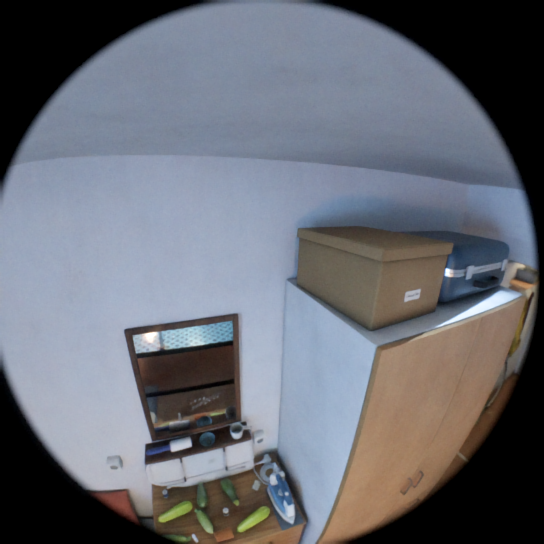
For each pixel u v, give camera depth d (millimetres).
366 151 705
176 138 581
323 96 327
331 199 1074
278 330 1187
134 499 1221
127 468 1135
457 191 1351
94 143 566
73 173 724
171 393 1076
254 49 214
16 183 660
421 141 527
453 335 701
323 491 909
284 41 199
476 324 743
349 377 716
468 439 2168
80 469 1043
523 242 1479
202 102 355
